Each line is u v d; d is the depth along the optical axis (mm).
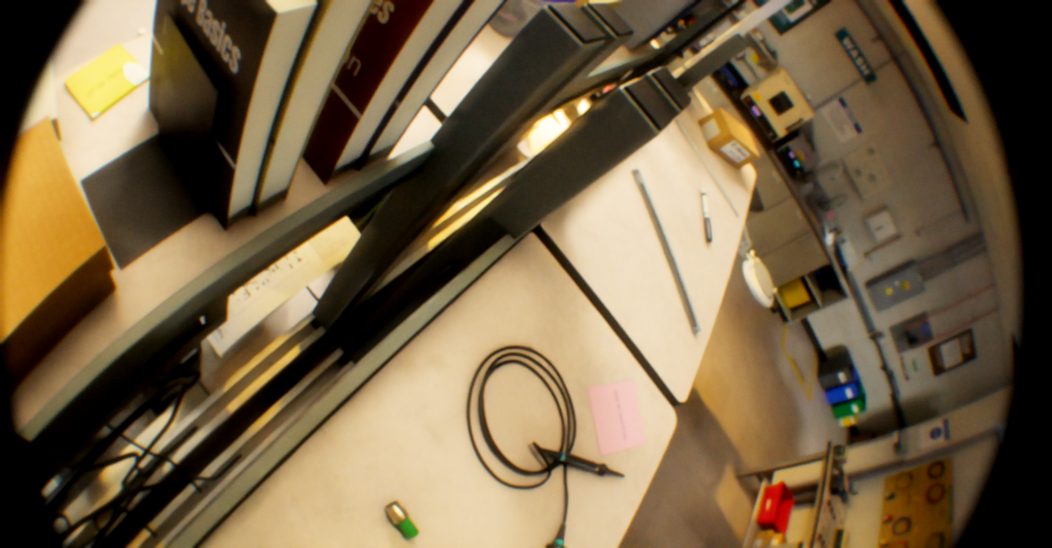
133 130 286
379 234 584
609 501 442
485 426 394
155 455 543
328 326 833
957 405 3823
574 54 326
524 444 412
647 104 328
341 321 971
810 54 3293
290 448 274
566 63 335
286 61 207
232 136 237
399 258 749
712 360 3275
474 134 420
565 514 397
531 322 472
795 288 4253
